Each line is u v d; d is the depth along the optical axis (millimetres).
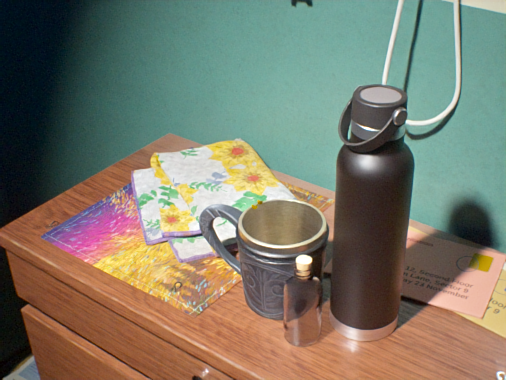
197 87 1117
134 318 823
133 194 1020
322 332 780
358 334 762
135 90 1209
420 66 868
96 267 882
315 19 930
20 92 1429
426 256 882
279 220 825
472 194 902
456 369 728
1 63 1427
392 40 820
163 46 1122
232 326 790
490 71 815
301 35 955
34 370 1444
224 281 854
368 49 902
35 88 1389
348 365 738
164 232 915
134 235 936
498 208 888
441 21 825
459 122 869
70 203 1005
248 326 790
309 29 943
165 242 922
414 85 885
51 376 1063
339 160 685
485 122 848
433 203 945
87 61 1254
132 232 942
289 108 1023
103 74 1242
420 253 888
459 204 921
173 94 1157
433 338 767
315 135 1016
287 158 1068
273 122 1053
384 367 734
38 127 1443
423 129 905
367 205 677
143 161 1100
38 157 1493
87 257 898
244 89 1059
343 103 963
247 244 758
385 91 667
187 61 1105
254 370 734
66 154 1422
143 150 1129
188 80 1122
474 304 805
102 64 1232
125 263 887
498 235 904
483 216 906
